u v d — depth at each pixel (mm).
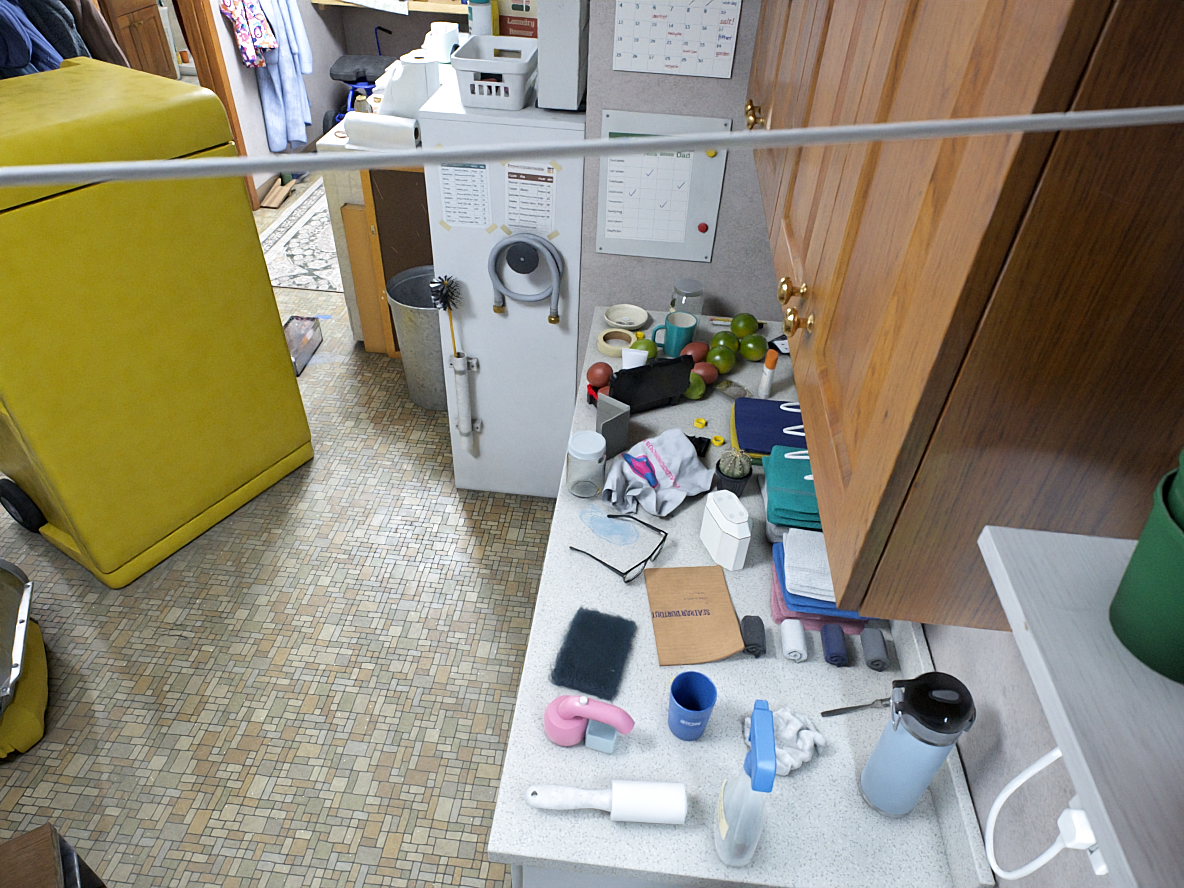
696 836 1054
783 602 1351
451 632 2327
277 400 2652
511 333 2374
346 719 2091
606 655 1255
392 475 2857
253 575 2462
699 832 1058
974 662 1073
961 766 1066
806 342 878
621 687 1228
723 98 1847
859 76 753
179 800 1903
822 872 1025
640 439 1720
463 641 2304
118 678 2156
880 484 573
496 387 2511
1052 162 408
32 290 1867
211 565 2486
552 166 2030
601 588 1384
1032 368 487
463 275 2262
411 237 3081
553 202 2093
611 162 1962
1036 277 449
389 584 2459
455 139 2011
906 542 594
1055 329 469
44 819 1854
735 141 251
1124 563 486
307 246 4273
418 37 5623
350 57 5373
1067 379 490
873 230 659
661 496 1558
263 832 1854
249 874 1780
